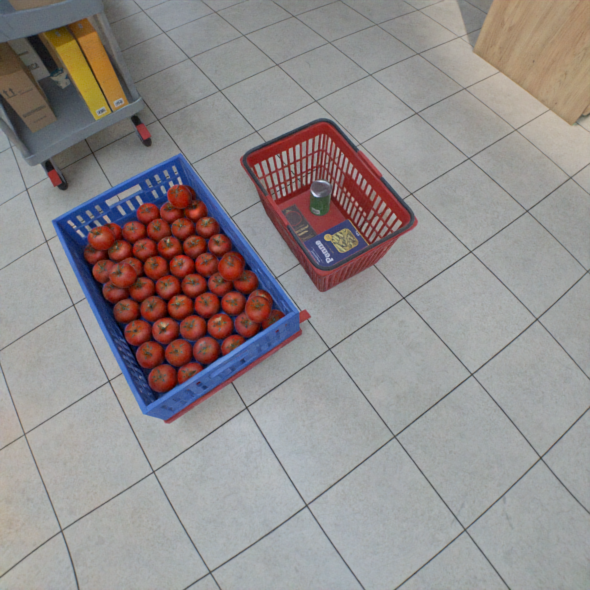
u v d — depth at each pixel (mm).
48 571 903
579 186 1375
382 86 1605
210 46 1749
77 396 1087
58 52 1031
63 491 977
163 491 981
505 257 1251
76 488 981
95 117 1266
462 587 871
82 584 889
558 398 1056
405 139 1475
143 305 967
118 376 1110
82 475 996
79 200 1383
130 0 1972
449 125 1505
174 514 957
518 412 1045
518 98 1579
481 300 1189
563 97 1475
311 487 981
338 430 1037
